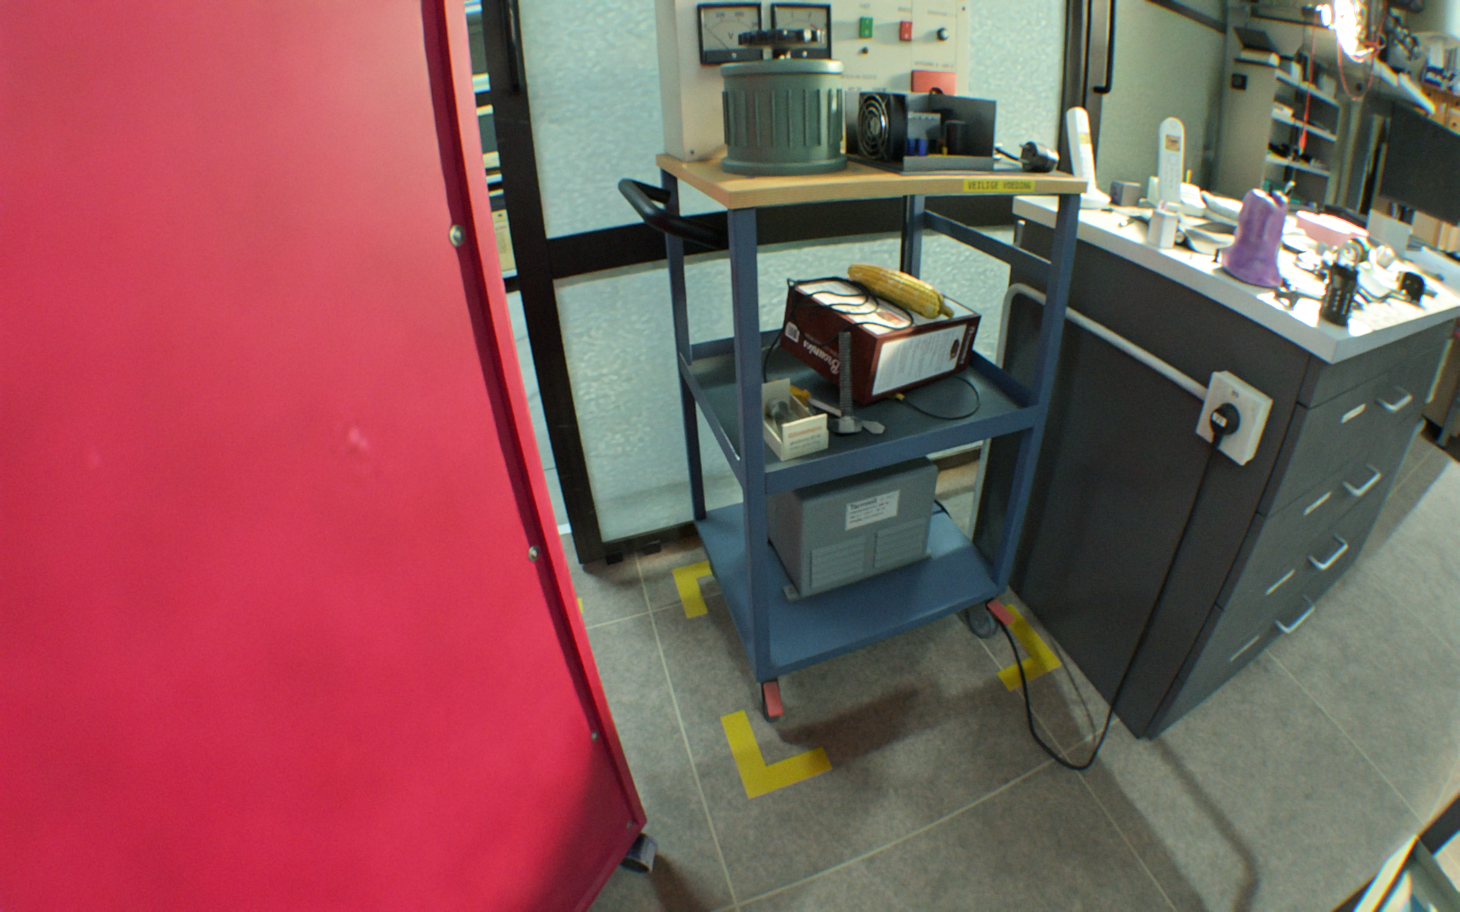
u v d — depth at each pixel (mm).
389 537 375
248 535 277
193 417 236
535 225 974
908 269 1144
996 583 1056
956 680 1058
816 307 887
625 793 739
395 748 399
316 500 318
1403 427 832
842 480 993
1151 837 752
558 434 1176
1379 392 653
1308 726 830
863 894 758
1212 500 707
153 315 204
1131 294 787
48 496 163
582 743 638
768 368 1061
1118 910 672
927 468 1009
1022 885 736
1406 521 1238
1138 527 857
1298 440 561
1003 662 1080
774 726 1007
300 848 318
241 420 263
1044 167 694
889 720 1002
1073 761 891
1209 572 725
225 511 261
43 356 152
